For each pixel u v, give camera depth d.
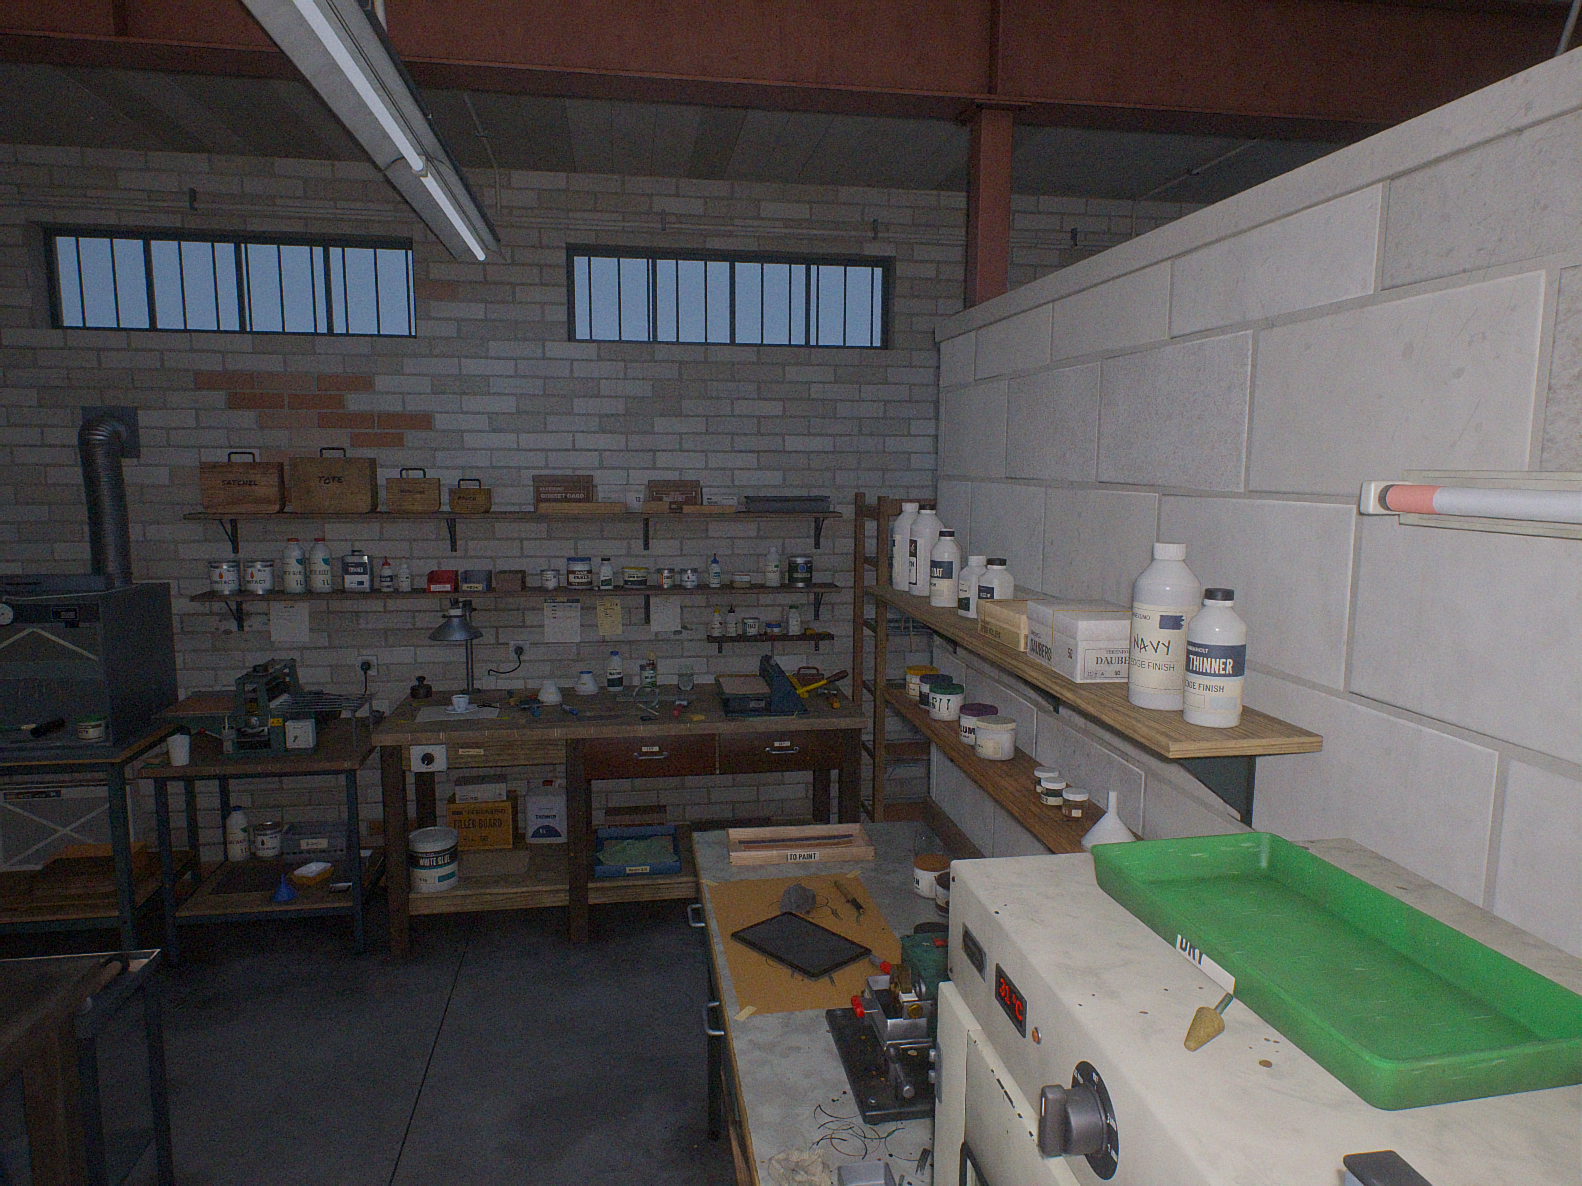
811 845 2.657
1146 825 1.691
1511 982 0.793
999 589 2.076
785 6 2.411
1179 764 1.587
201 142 3.903
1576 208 0.918
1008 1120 0.910
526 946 3.979
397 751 3.795
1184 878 1.042
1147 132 3.702
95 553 4.005
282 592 4.204
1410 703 1.117
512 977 3.742
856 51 2.450
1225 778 1.395
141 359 4.102
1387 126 2.630
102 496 3.979
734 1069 1.716
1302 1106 0.680
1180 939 0.879
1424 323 1.091
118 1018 3.459
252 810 4.398
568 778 3.910
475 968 3.806
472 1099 3.032
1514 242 0.981
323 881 4.066
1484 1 2.620
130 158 4.001
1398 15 2.653
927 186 4.443
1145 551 1.680
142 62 2.254
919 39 2.470
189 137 3.841
